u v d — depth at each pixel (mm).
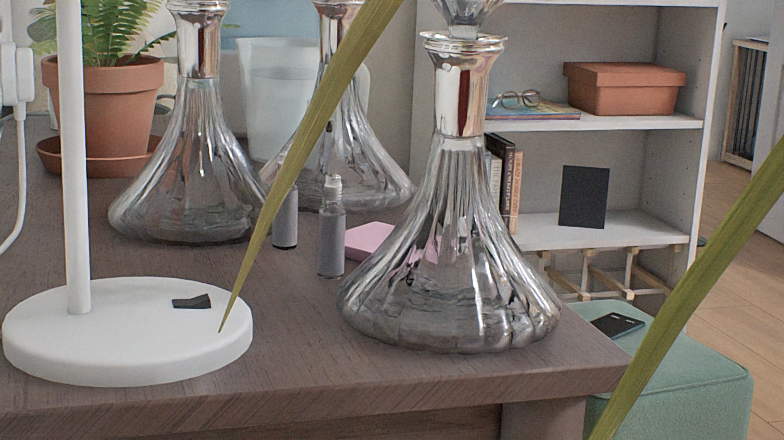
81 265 683
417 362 691
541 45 2642
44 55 1837
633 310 2130
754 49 5186
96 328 671
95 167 1104
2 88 875
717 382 1851
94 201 1030
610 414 211
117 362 634
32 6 2328
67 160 664
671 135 2678
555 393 697
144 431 624
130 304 707
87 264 687
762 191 179
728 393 1856
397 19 2564
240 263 868
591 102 2541
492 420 736
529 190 2738
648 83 2531
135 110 1123
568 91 2653
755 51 5191
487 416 734
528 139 2699
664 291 2693
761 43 4977
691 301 195
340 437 707
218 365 668
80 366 633
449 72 709
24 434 604
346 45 271
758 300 3310
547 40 2643
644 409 1785
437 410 722
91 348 646
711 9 2494
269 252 899
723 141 5233
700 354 1922
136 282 761
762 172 177
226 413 636
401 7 2559
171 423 628
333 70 278
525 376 687
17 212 983
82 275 685
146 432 625
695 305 196
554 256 2777
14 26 2329
